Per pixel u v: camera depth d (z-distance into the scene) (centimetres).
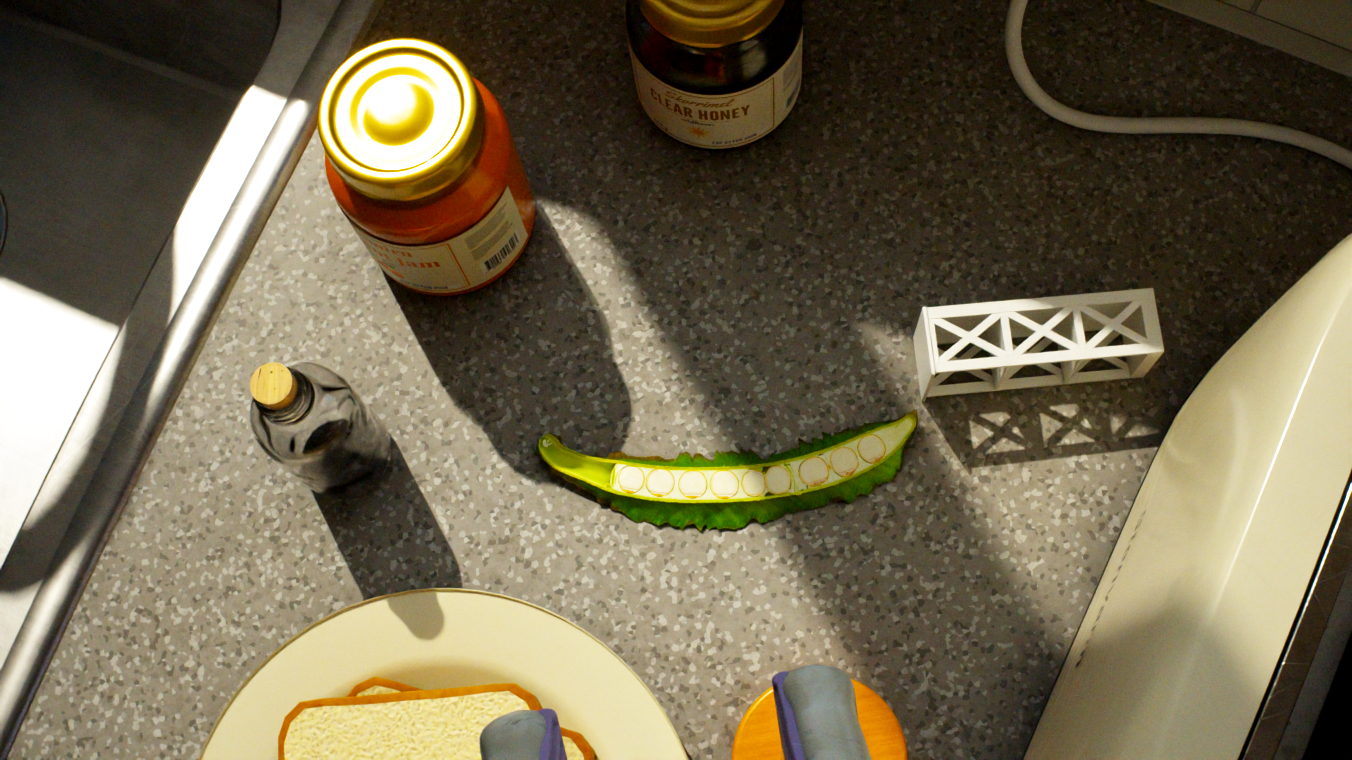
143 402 63.2
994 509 60.8
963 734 58.4
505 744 25.3
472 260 60.8
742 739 57.1
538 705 56.2
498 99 66.8
